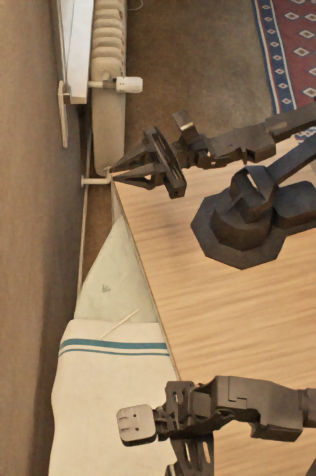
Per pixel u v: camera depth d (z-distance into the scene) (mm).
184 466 951
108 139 2541
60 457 1425
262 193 1468
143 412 944
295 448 1335
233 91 3123
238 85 3142
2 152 1061
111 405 1478
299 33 3310
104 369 1523
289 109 3040
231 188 1540
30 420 1436
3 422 1125
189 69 3213
